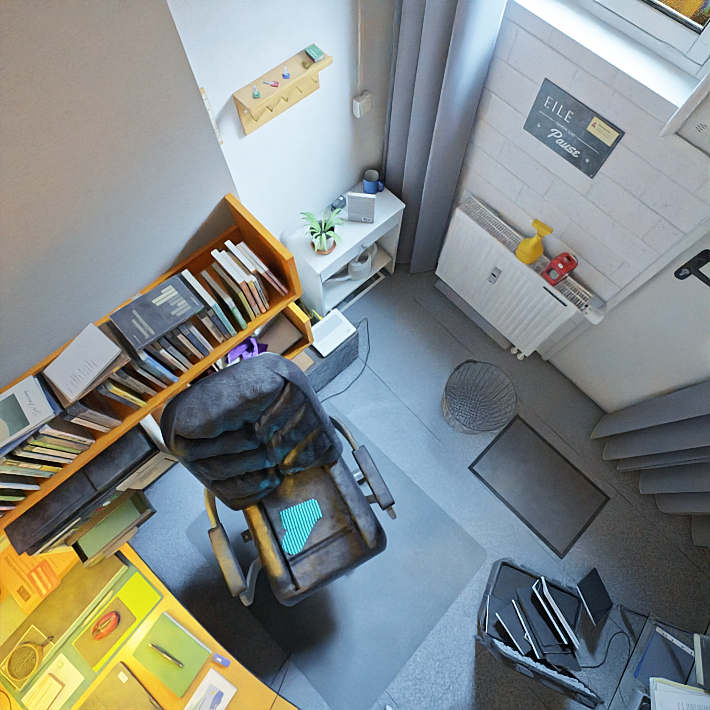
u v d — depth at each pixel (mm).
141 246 1122
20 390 986
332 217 1938
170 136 955
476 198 2108
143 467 1345
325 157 1860
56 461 1090
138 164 950
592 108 1405
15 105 721
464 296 2514
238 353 1595
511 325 2346
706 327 1625
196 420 1290
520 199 1896
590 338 2159
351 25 1454
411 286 2730
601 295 1899
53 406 983
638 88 1267
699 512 2051
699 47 1179
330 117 1703
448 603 2145
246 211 1177
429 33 1446
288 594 1742
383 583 2176
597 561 2203
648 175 1409
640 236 1573
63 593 1493
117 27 741
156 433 1456
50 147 804
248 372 1332
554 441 2404
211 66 1221
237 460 1521
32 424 960
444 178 1987
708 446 1752
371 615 2129
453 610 2134
